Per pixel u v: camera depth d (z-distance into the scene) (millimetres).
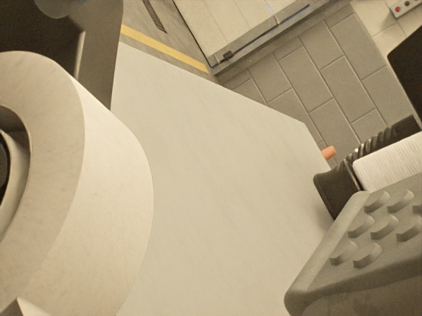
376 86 5681
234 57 5847
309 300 82
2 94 145
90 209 128
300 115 5814
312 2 5695
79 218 126
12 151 137
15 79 145
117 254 133
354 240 85
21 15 172
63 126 133
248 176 539
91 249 128
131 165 140
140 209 138
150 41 4765
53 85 139
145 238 139
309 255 576
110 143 136
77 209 125
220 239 409
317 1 5809
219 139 523
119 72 409
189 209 390
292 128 833
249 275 419
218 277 374
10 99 143
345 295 79
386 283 75
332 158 5745
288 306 84
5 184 135
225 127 557
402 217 81
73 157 129
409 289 74
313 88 5796
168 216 359
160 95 454
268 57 5888
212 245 392
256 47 5805
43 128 135
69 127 132
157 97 446
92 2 185
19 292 121
